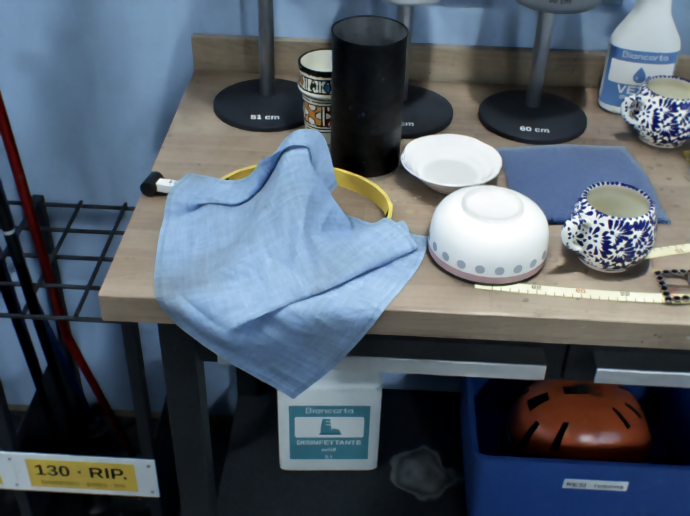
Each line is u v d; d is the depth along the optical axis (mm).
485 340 1127
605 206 1145
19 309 1788
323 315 1044
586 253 1084
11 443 1614
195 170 1273
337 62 1181
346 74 1177
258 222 1082
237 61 1520
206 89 1478
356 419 1657
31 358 1640
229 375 1974
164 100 1593
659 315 1044
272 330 1050
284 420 1656
